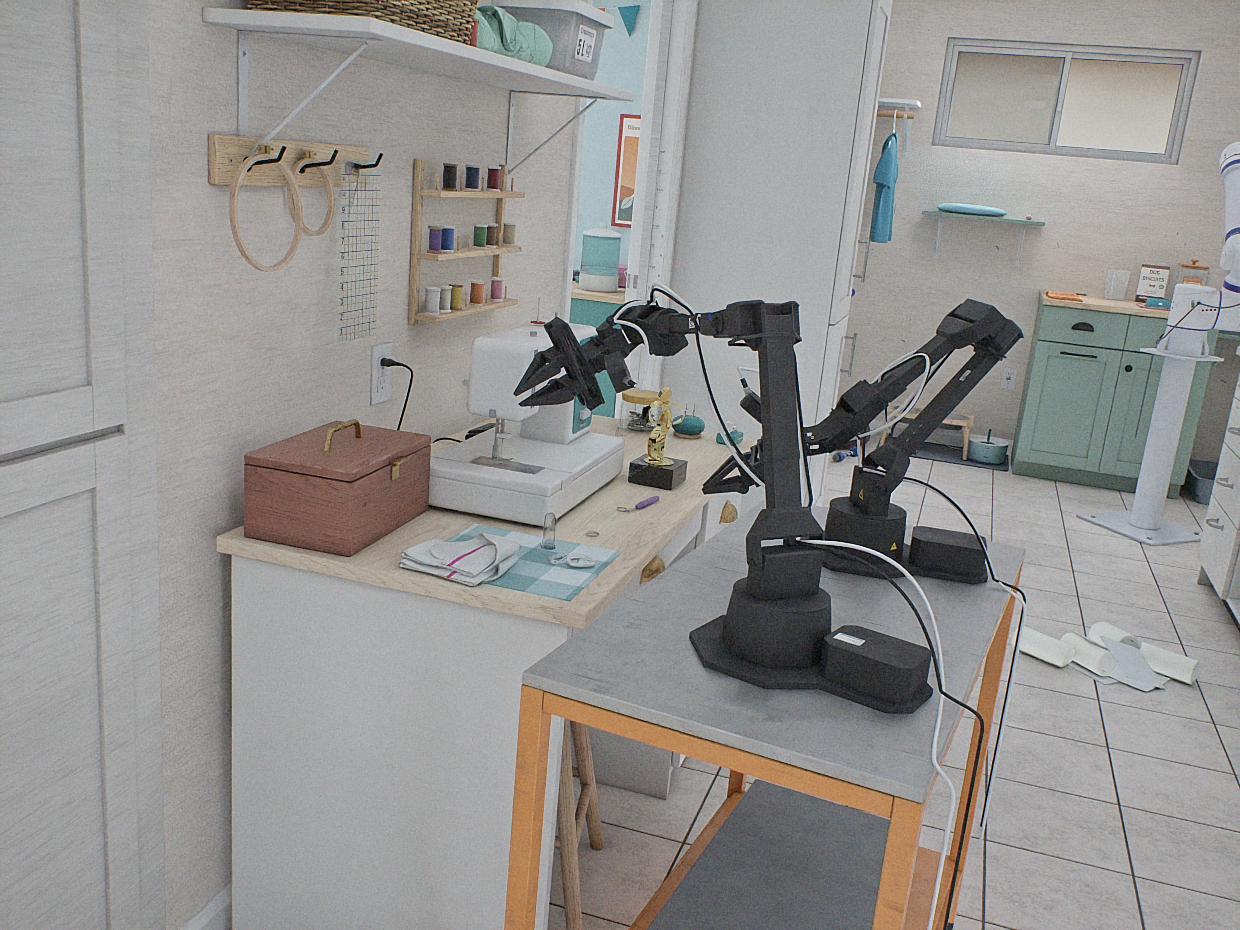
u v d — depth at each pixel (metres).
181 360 1.627
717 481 1.805
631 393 2.631
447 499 1.915
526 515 1.876
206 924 1.900
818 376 4.008
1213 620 3.943
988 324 1.726
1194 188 5.644
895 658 1.325
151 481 1.591
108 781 1.594
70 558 1.465
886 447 1.824
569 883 1.998
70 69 1.337
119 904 1.661
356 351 2.085
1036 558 4.450
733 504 2.597
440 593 1.615
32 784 1.466
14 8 1.250
